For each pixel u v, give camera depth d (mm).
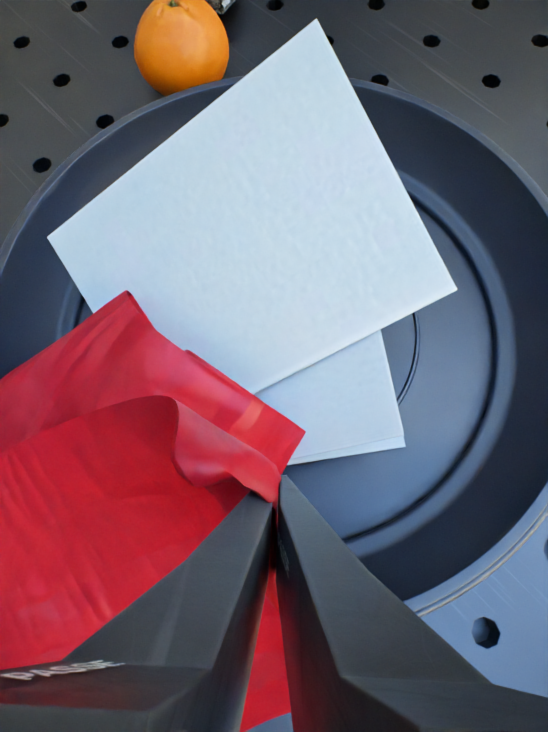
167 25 286
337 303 205
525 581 226
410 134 281
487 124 312
